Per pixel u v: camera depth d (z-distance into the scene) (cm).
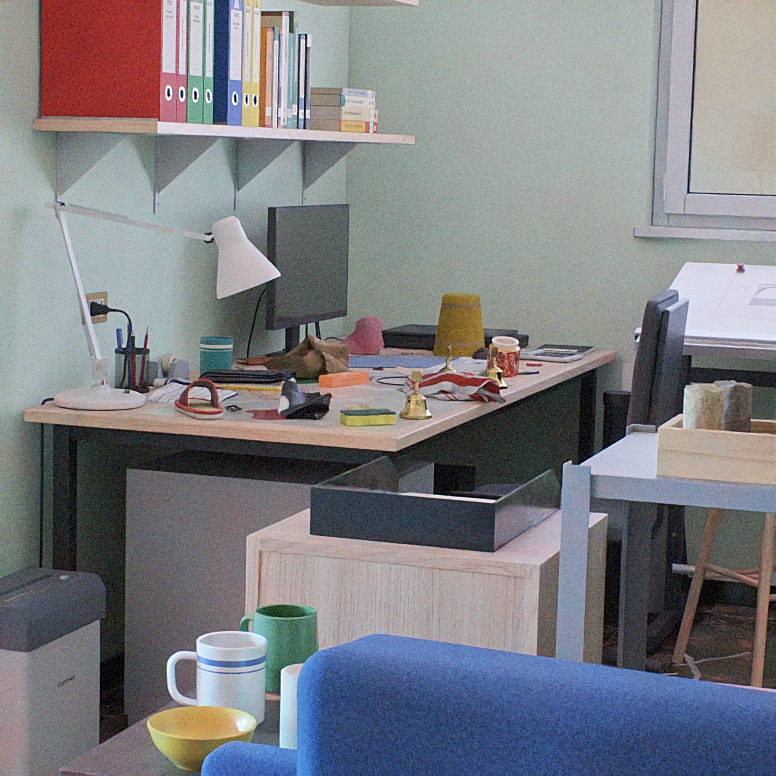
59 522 415.1
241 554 414.1
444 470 563.6
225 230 411.8
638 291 567.5
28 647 372.3
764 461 230.9
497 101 575.6
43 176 418.2
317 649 234.9
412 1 551.2
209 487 414.9
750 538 564.2
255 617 234.1
